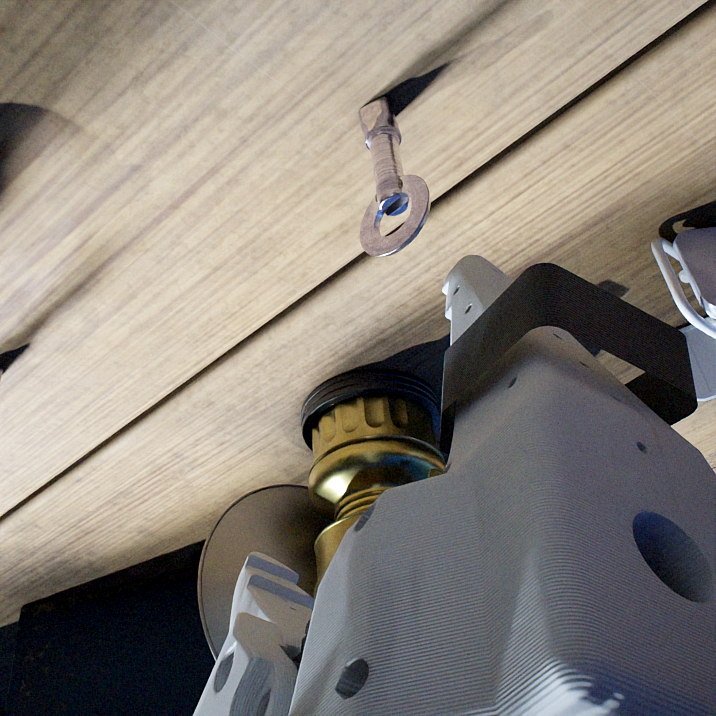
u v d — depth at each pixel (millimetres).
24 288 325
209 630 343
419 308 345
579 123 286
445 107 279
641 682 79
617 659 80
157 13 251
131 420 387
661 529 100
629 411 113
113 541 457
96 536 453
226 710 116
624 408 113
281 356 360
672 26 271
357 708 89
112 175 290
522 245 324
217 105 274
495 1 254
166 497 431
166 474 416
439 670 88
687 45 268
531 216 314
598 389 115
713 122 289
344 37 260
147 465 410
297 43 260
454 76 271
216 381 369
